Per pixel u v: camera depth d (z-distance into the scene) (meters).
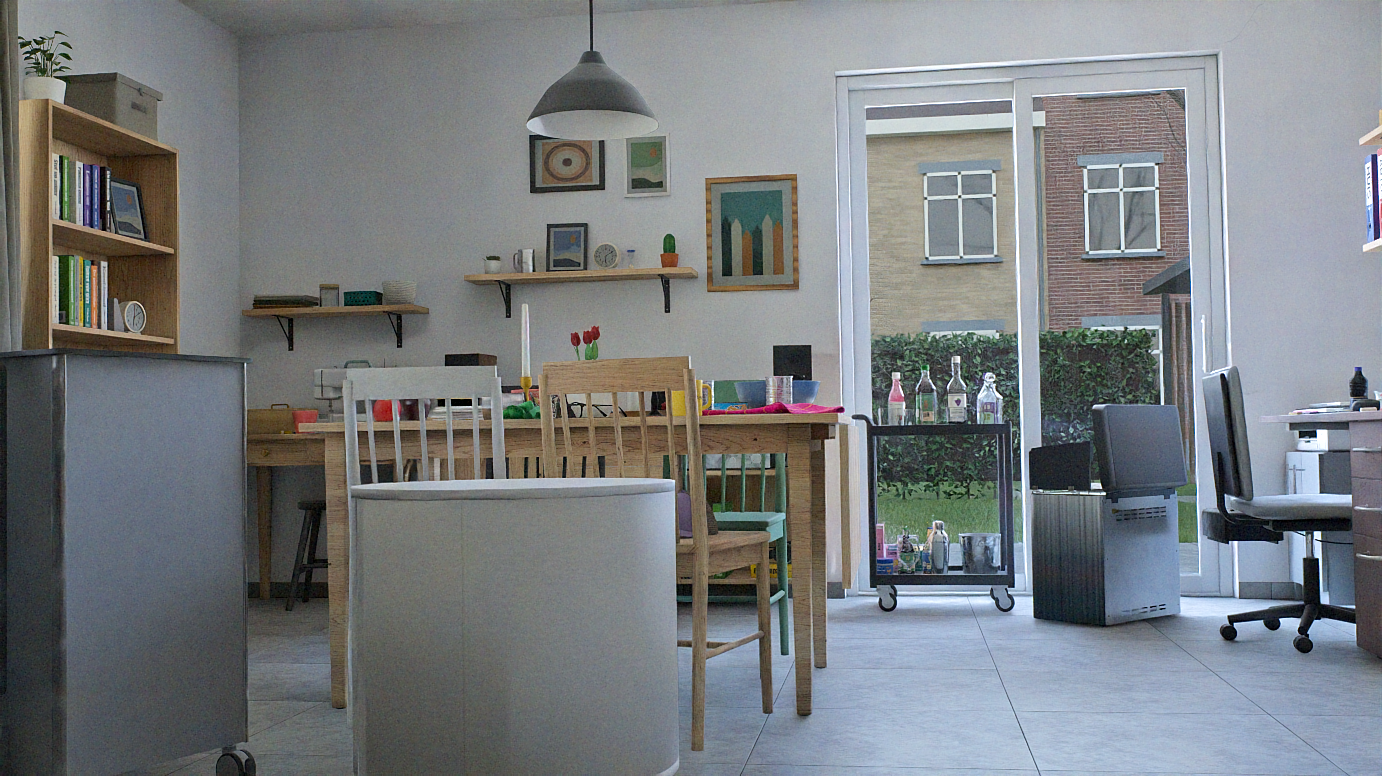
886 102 5.994
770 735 3.172
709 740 3.130
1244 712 3.341
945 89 5.956
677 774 2.818
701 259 5.958
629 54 6.036
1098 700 3.520
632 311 5.998
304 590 5.990
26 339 4.361
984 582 5.268
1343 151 5.562
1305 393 5.556
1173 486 5.039
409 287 6.010
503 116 6.117
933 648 4.418
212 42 6.085
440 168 6.155
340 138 6.233
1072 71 5.816
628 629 2.579
